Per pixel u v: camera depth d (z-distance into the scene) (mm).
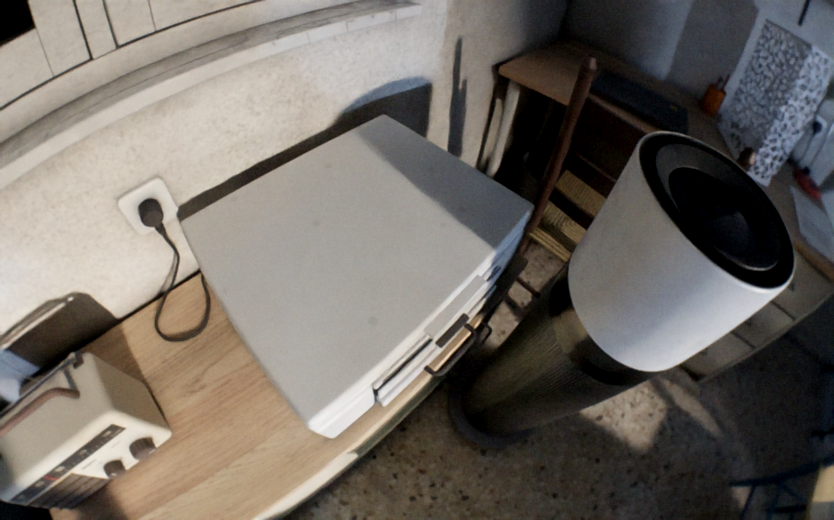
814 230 467
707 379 779
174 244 473
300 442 339
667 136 337
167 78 332
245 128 489
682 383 832
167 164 409
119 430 214
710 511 407
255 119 495
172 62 369
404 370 349
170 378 370
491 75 1022
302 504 600
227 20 425
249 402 371
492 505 618
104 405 210
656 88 1002
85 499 164
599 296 317
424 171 517
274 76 482
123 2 296
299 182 483
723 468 516
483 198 479
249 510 250
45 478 116
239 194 456
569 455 716
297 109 549
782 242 209
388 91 702
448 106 919
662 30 998
